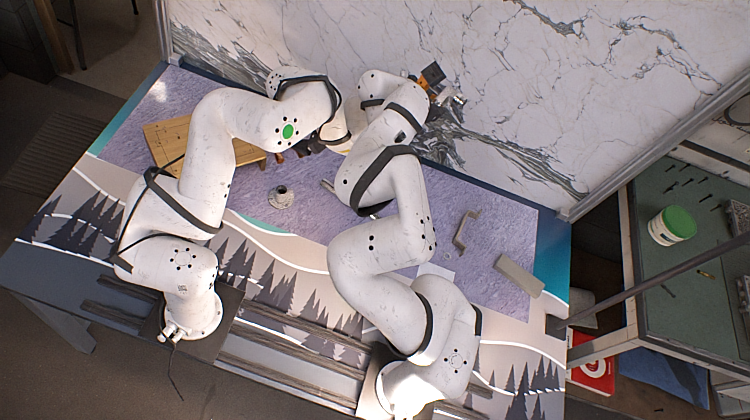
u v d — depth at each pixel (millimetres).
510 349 1242
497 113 1273
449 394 823
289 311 1149
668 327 1214
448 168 1504
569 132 1255
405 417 1058
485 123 1313
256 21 1251
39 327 1640
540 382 1216
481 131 1342
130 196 769
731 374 1276
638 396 1832
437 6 1071
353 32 1193
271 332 1114
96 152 1233
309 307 1166
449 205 1429
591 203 1419
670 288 1281
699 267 1348
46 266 1063
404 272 1278
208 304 942
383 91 968
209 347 1038
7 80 2094
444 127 1370
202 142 760
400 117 857
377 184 725
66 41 2280
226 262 1172
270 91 868
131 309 1062
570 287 1980
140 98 1351
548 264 1411
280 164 1354
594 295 2022
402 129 858
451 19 1087
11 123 1996
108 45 2330
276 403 1707
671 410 1836
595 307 1150
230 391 1690
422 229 683
